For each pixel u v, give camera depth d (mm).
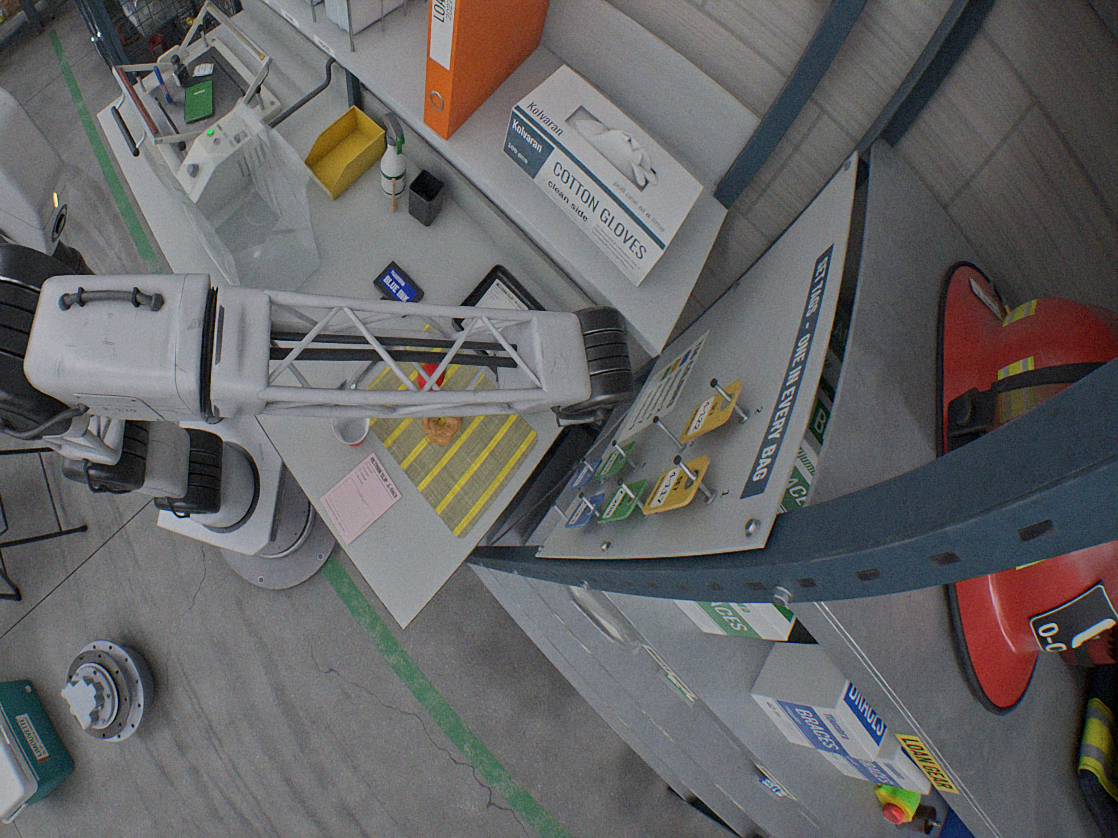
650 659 664
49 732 1135
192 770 1170
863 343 229
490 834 1033
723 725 350
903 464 180
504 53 613
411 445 942
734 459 299
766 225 538
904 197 288
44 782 923
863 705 204
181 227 1246
